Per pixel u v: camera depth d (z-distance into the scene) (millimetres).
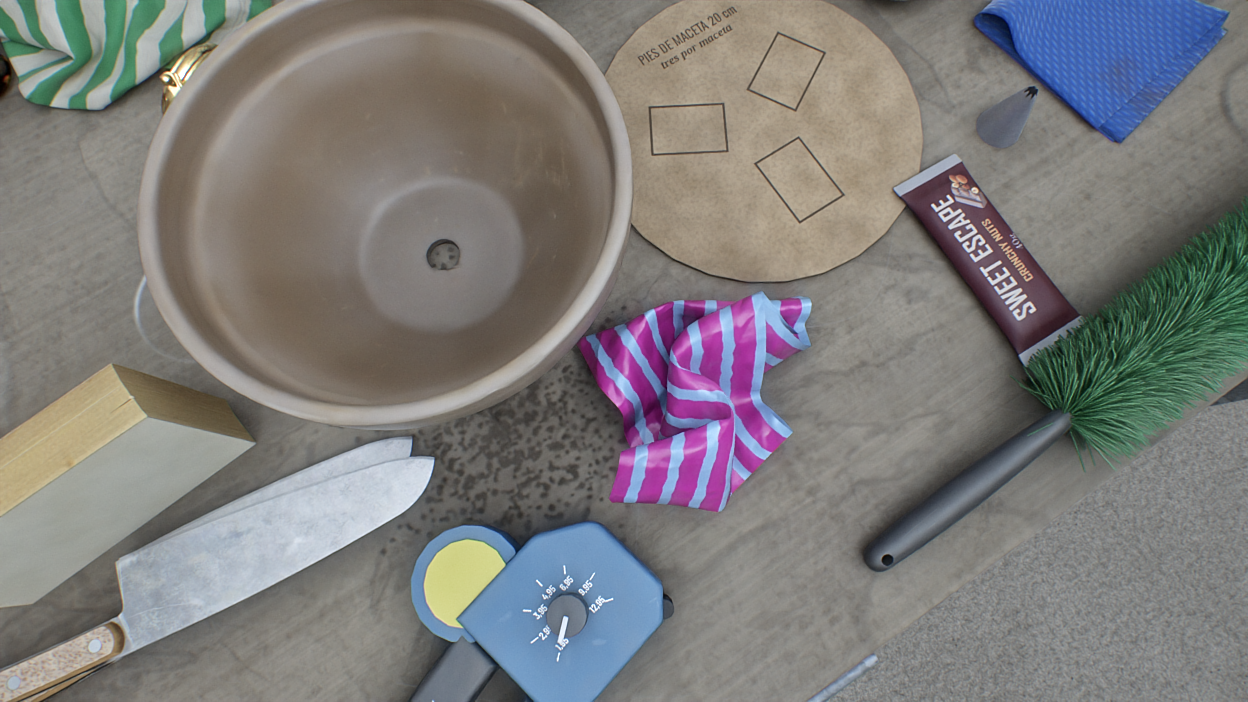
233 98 436
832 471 487
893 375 503
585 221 453
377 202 518
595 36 568
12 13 540
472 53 465
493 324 488
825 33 564
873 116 547
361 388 418
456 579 438
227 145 440
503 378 371
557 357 394
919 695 1236
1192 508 1311
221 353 380
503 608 432
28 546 411
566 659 425
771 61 558
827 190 532
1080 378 463
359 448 482
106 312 513
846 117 547
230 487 484
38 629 462
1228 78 559
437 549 444
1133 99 550
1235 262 454
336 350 453
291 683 455
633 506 481
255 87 443
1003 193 536
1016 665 1247
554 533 443
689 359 448
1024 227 530
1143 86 551
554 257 482
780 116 547
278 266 465
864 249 521
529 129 485
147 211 393
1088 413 451
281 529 452
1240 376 503
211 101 423
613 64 557
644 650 460
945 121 550
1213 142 546
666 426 459
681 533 477
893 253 525
